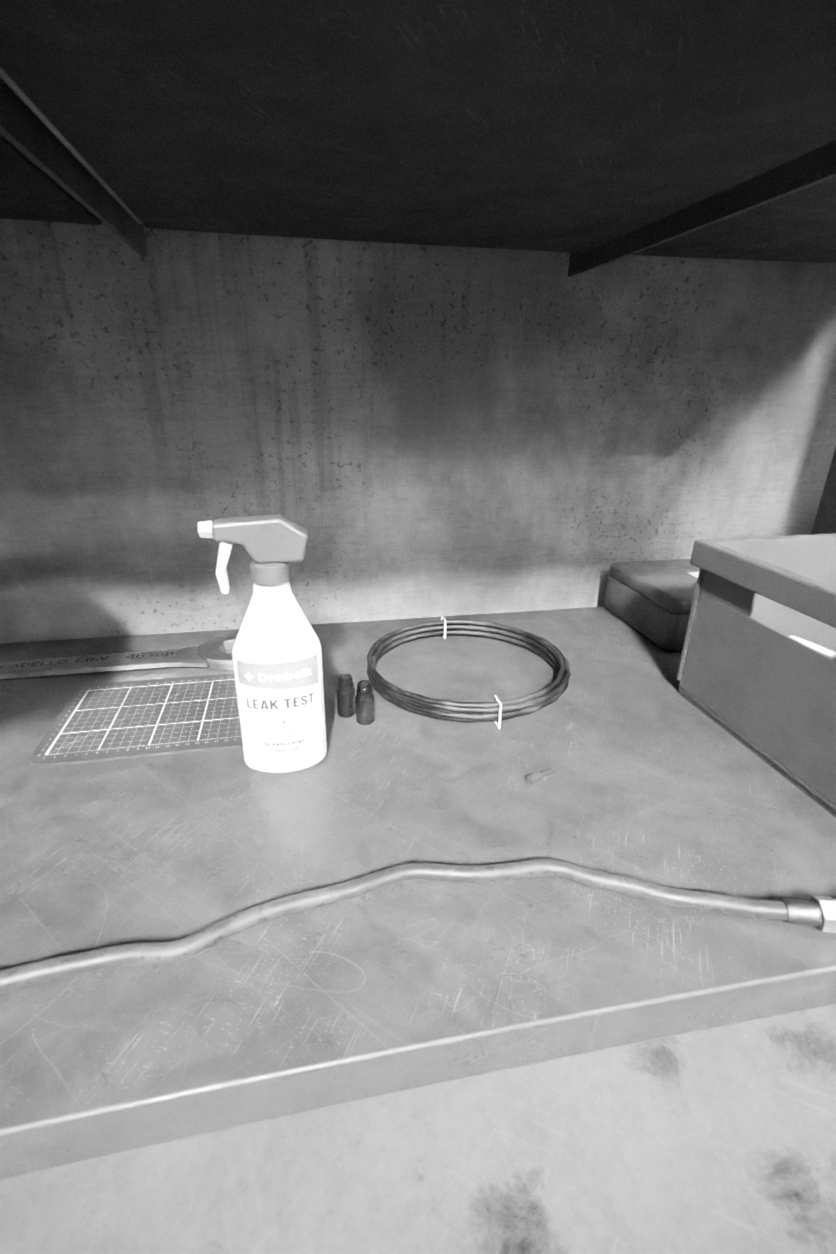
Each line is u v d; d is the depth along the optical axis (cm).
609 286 88.4
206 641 85.3
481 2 24.9
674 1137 46.5
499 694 74.7
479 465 94.9
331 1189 43.3
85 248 75.0
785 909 42.9
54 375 79.4
